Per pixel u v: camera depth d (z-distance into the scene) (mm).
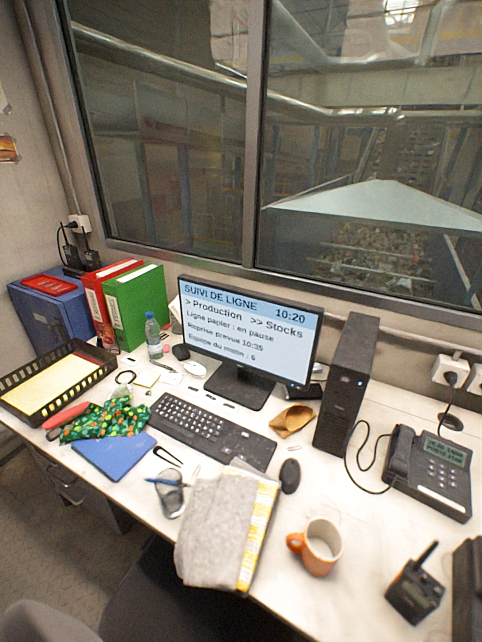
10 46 1136
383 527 687
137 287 1177
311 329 816
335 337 1123
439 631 540
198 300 971
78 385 1047
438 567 623
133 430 878
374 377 1124
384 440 893
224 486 715
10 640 400
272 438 889
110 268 1258
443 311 900
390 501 738
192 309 1004
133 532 1293
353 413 734
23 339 1470
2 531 1283
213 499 693
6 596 1101
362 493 754
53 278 1356
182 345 1228
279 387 1080
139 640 703
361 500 738
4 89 1153
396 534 675
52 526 1305
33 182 1329
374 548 650
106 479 768
